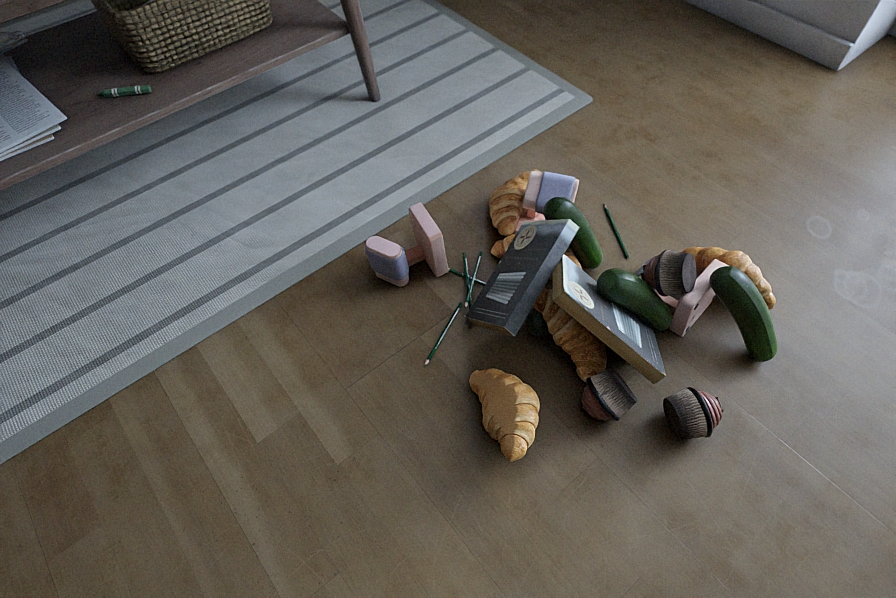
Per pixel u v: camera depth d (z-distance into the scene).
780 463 0.725
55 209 1.022
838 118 1.112
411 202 1.011
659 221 0.970
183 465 0.746
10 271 0.941
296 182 1.045
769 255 0.920
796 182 1.014
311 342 0.850
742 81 1.190
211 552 0.683
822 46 1.196
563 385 0.797
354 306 0.886
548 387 0.796
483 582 0.656
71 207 1.024
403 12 1.380
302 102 1.184
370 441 0.758
